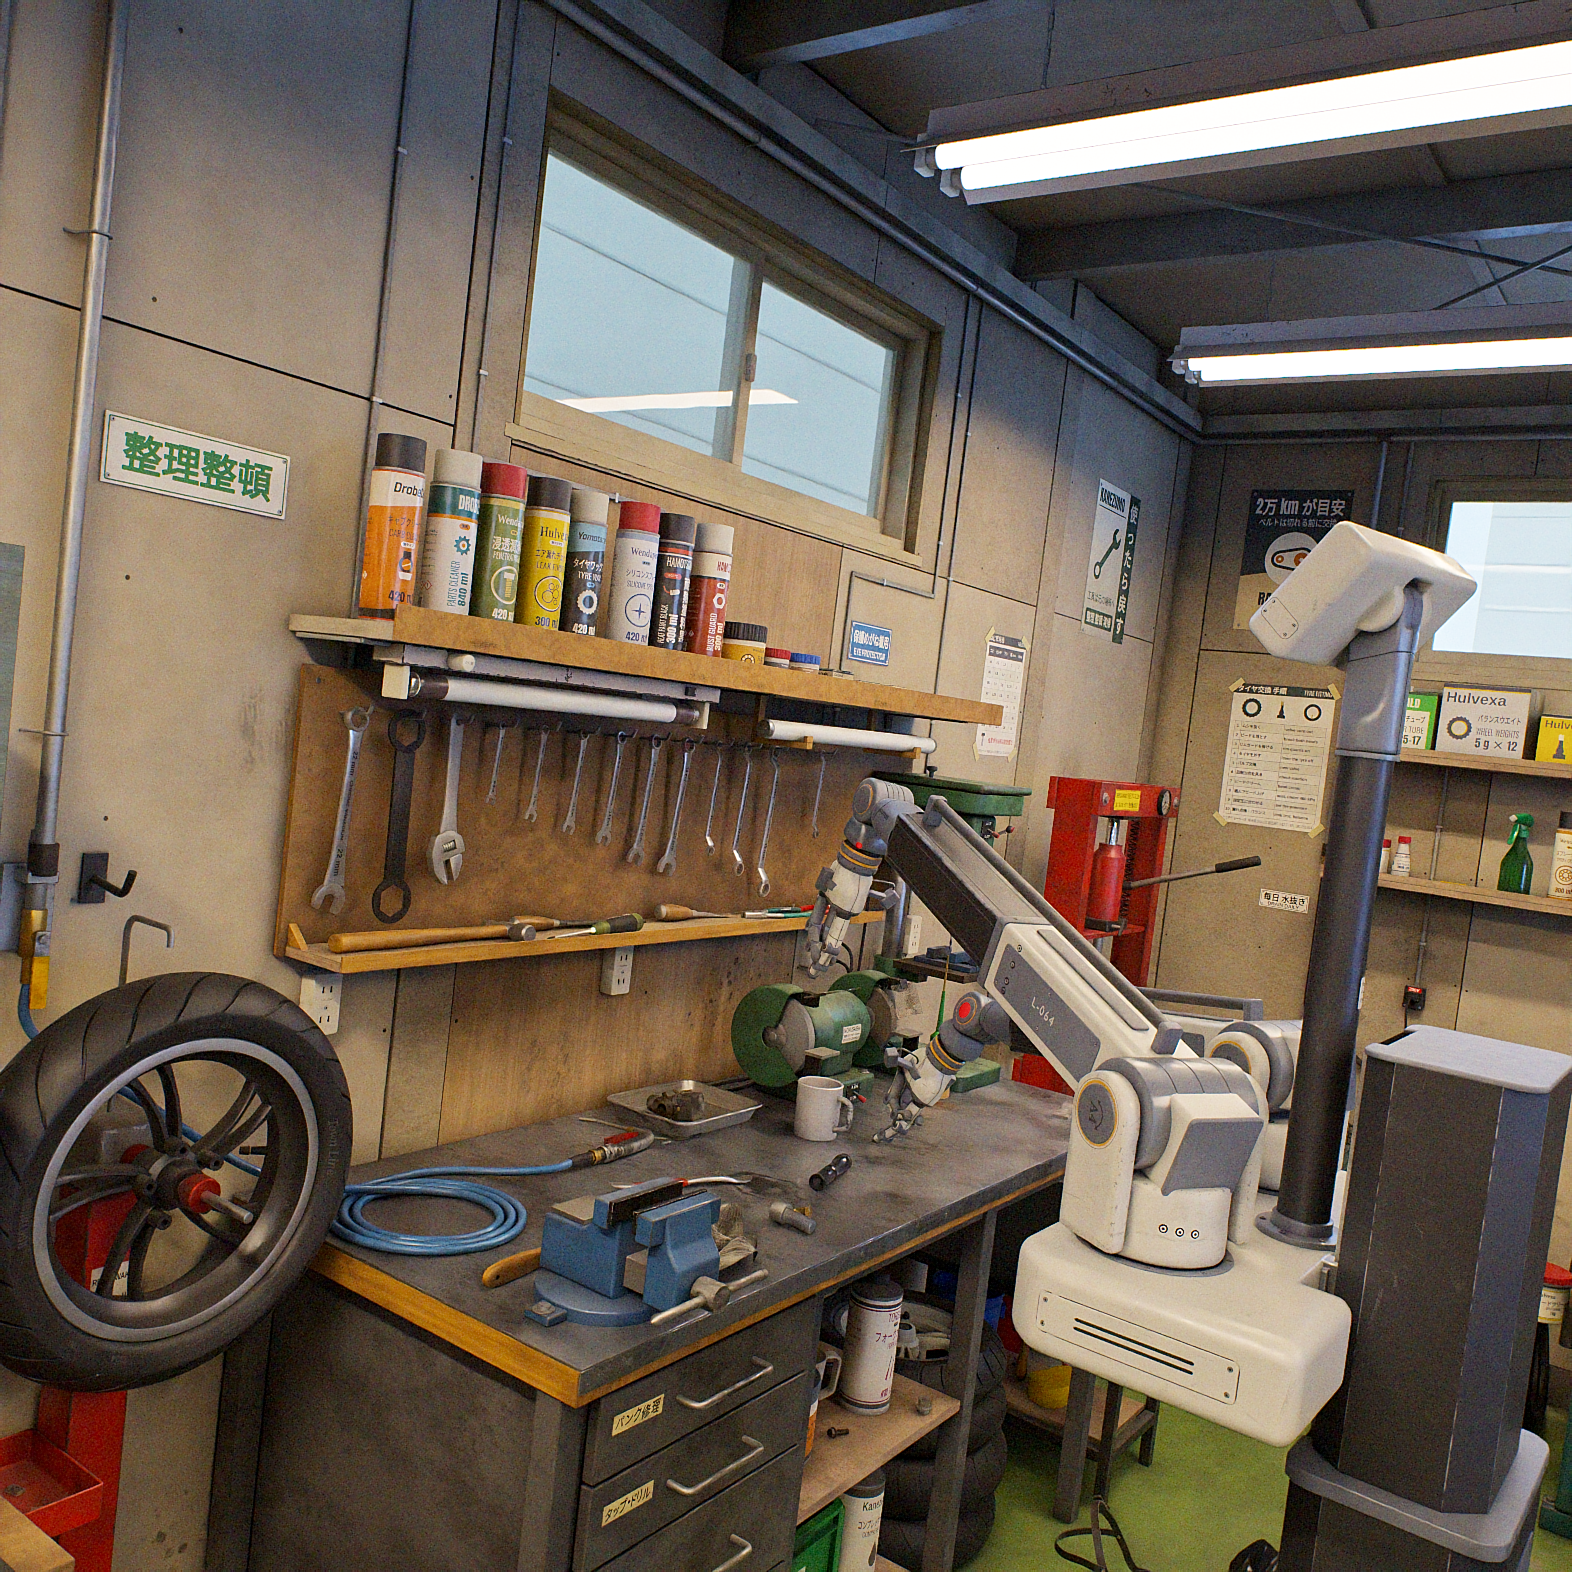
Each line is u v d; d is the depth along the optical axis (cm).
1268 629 136.0
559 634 190.1
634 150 222.4
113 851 165.4
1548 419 369.2
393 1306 164.9
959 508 316.1
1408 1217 125.0
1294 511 410.1
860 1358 224.1
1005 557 338.6
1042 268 319.5
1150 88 189.1
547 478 195.4
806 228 258.5
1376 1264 126.5
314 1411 180.2
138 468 161.6
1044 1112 273.6
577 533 203.9
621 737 231.7
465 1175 201.0
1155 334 388.4
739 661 223.2
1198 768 425.2
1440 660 390.9
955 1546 258.5
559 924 220.6
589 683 200.3
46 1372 140.3
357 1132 200.2
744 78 233.8
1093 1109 128.7
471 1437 163.1
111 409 158.6
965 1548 260.2
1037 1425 296.5
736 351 257.4
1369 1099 129.3
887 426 303.9
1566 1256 365.3
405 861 193.3
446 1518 165.3
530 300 206.7
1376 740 135.8
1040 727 366.5
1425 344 264.7
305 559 181.5
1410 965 389.0
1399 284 328.0
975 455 320.4
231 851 178.1
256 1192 166.3
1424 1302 124.0
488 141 196.5
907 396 304.6
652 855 241.9
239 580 174.2
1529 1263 124.7
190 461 166.6
